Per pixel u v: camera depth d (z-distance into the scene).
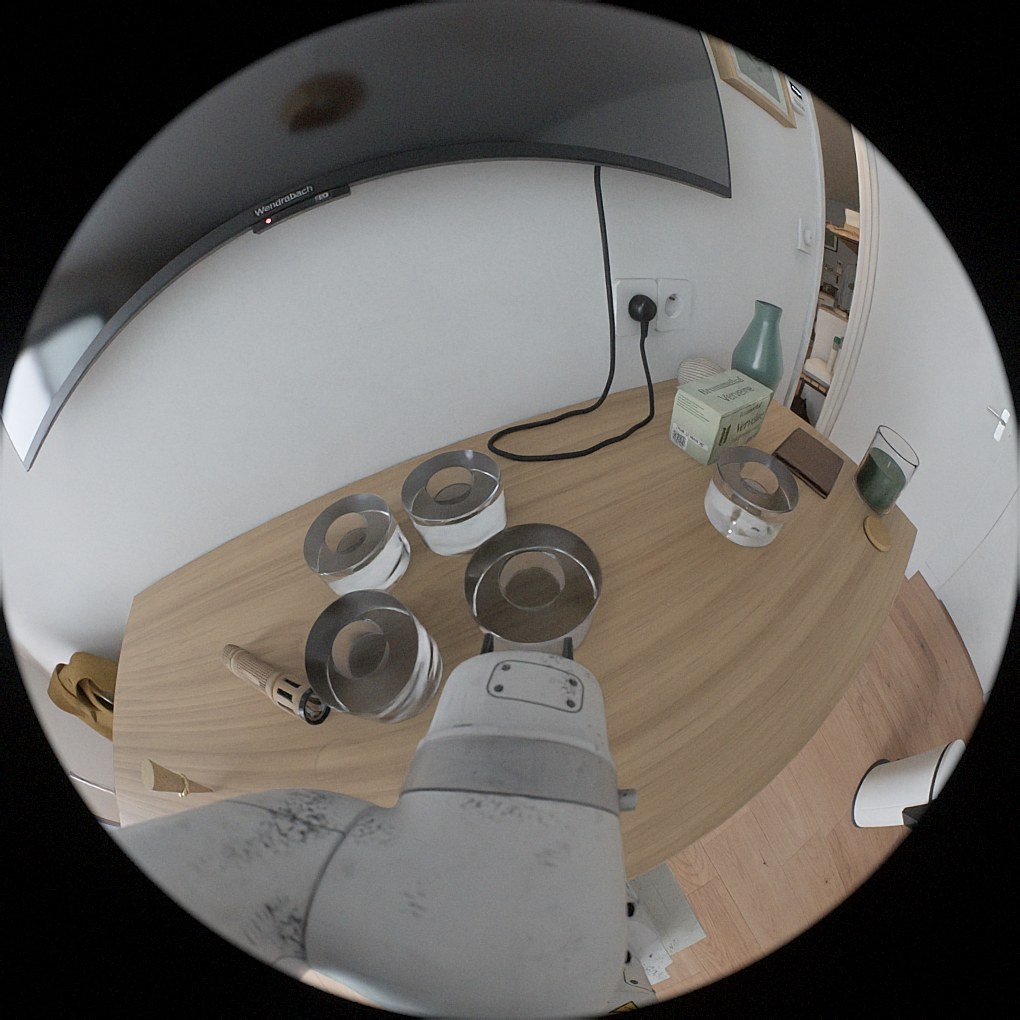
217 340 0.202
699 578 0.234
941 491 0.460
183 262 0.099
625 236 0.285
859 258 0.468
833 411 1.046
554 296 0.322
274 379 0.263
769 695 0.155
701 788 0.127
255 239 0.158
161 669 0.204
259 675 0.188
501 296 0.304
